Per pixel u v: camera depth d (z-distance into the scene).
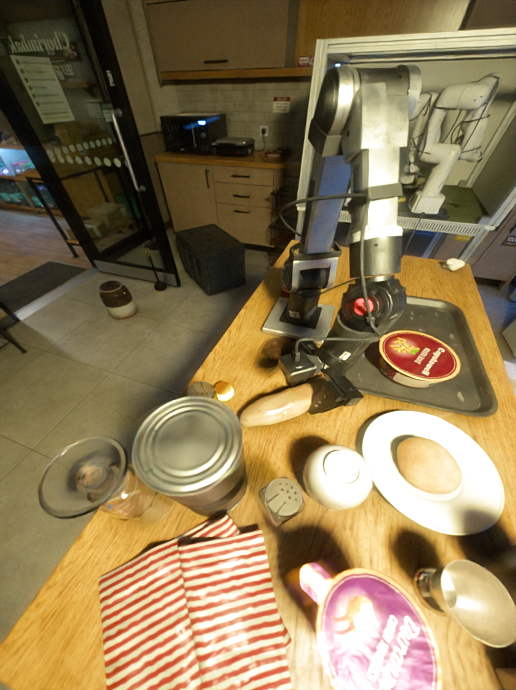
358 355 0.364
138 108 2.497
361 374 0.520
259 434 0.437
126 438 1.385
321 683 0.255
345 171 0.369
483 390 0.477
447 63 1.366
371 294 0.303
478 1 1.472
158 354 1.815
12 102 1.600
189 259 2.335
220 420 0.249
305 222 0.443
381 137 0.268
